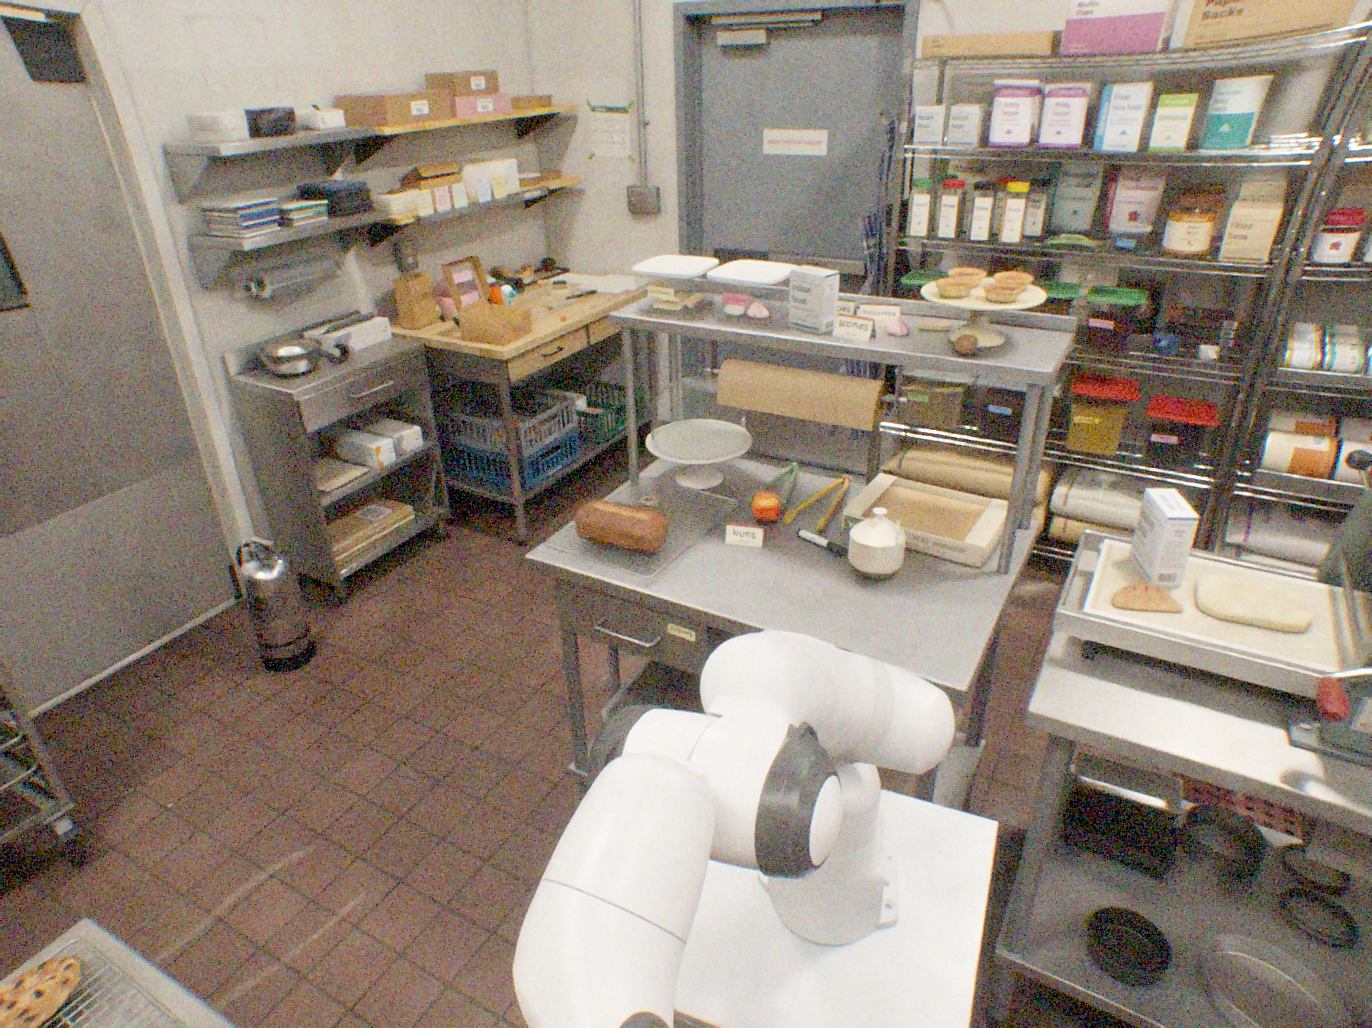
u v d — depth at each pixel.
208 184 3.028
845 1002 1.043
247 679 3.108
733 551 2.004
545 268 4.546
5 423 2.712
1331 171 2.518
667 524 1.995
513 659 3.155
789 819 0.652
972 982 1.059
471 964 2.108
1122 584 1.672
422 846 2.428
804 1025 1.020
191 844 2.458
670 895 0.585
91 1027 1.076
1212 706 1.498
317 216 3.146
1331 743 1.396
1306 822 1.475
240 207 2.874
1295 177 2.966
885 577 1.874
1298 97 2.890
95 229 2.811
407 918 2.227
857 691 0.884
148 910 2.272
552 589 3.552
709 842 0.628
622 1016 0.528
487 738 2.800
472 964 2.108
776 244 4.107
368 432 3.656
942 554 1.944
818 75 3.704
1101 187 3.253
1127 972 1.731
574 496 4.287
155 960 2.148
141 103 2.793
